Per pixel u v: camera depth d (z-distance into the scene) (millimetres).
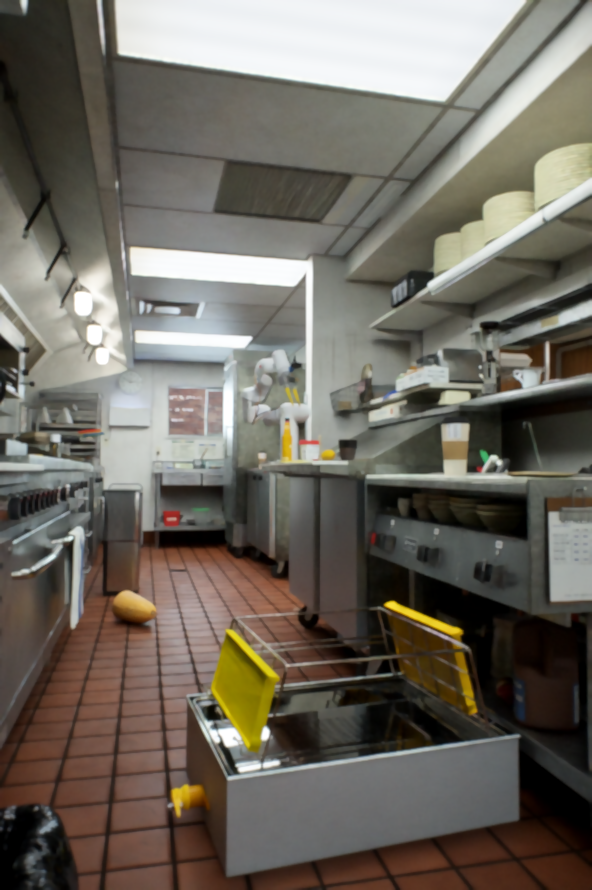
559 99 2127
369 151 2759
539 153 2487
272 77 2246
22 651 1844
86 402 7748
